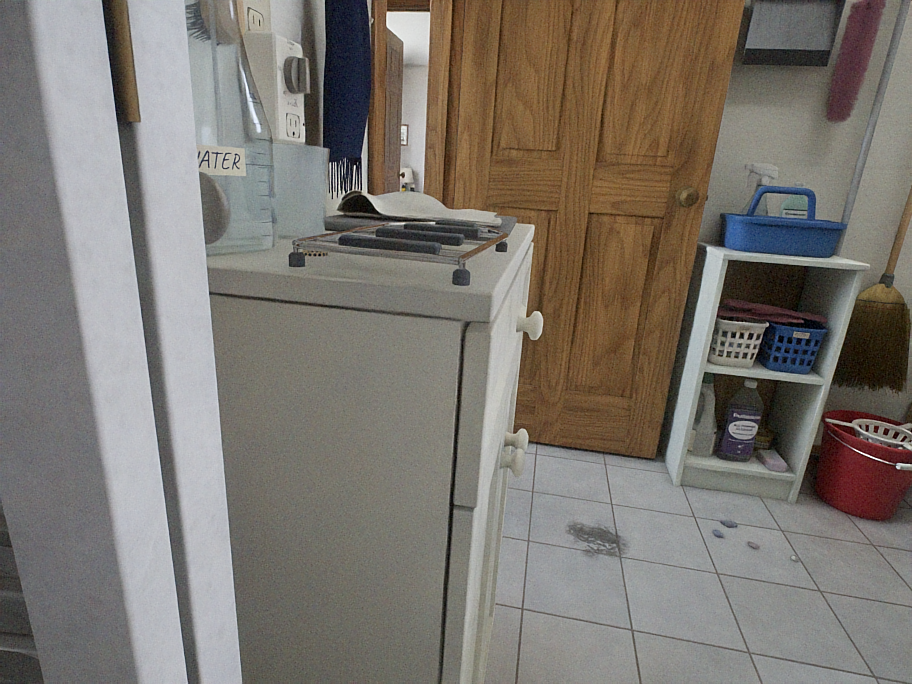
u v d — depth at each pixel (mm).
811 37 1583
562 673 1090
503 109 1705
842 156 1702
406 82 7521
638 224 1732
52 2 137
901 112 1640
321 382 380
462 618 420
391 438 383
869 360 1793
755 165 1672
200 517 228
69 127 146
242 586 453
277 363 382
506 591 1297
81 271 154
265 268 368
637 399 1899
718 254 1595
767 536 1568
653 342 1829
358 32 701
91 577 186
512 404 916
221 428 409
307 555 429
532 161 1733
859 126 1671
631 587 1335
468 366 357
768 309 1669
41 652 199
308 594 441
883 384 1812
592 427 1962
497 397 509
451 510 407
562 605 1265
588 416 1953
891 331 1756
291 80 587
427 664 439
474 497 386
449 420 369
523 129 1711
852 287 1525
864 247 1765
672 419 1920
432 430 374
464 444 374
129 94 164
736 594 1334
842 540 1573
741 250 1619
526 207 1779
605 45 1599
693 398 1704
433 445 378
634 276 1778
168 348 198
